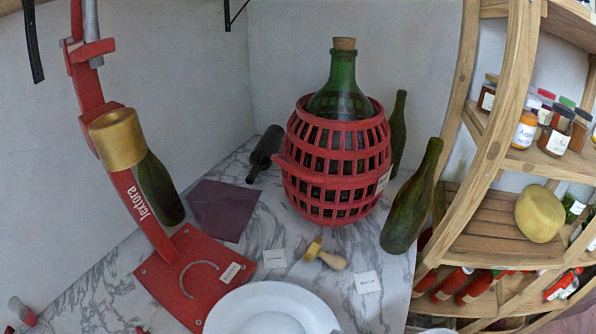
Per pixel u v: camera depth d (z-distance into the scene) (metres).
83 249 0.282
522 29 0.166
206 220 0.492
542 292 0.309
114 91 0.358
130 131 0.174
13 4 0.088
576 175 0.160
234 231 0.468
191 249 0.395
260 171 0.685
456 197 0.335
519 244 0.307
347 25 0.581
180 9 0.464
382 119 0.404
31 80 0.179
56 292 0.175
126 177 0.261
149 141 0.466
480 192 0.279
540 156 0.228
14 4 0.091
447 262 0.370
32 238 0.164
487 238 0.363
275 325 0.266
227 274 0.351
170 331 0.227
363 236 0.452
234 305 0.276
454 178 0.605
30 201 0.179
